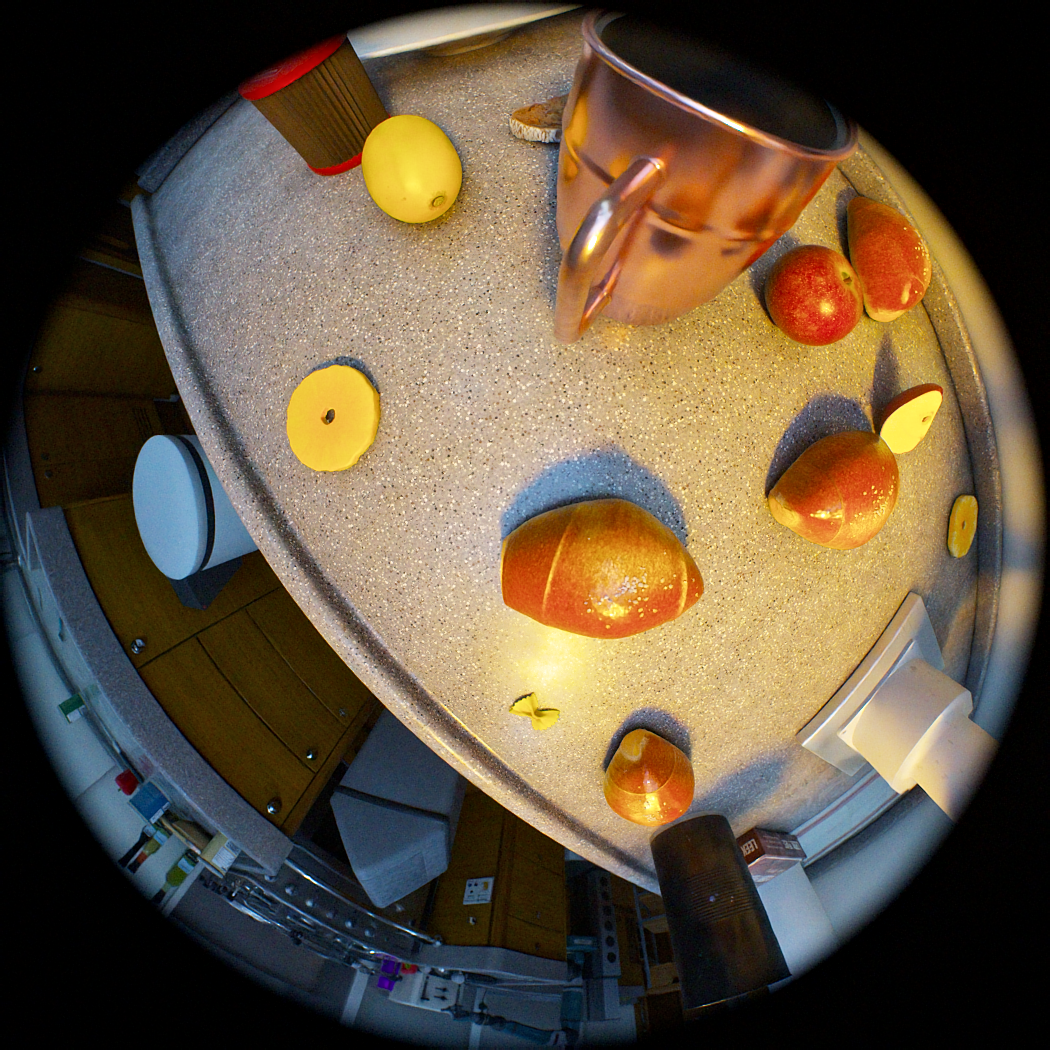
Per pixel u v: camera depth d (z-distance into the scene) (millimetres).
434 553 207
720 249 78
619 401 179
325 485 202
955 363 124
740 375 169
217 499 531
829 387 162
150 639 480
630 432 183
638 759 196
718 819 241
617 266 109
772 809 256
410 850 598
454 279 169
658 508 191
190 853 461
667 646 211
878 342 147
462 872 994
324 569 216
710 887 168
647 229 80
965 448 149
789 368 163
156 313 156
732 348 165
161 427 964
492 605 212
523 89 122
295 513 209
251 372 187
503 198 153
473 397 185
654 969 851
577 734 233
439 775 864
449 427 189
